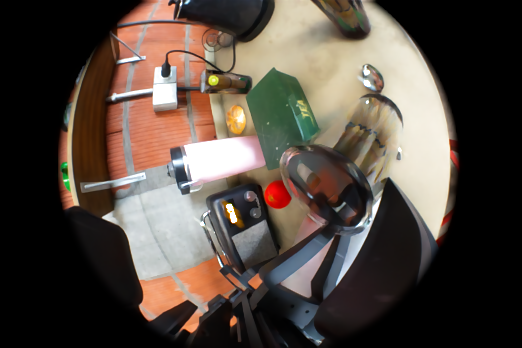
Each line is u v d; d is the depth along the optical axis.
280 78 0.178
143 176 0.321
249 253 0.299
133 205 0.280
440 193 0.059
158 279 0.278
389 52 0.076
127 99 0.287
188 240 0.368
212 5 0.134
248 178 0.430
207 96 0.481
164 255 0.307
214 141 0.250
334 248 0.067
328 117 0.190
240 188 0.339
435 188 0.067
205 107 0.474
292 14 0.156
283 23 0.182
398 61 0.073
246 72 0.321
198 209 0.407
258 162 0.295
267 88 0.197
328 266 0.061
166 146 0.382
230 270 0.211
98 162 0.195
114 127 0.263
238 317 0.052
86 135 0.136
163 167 0.371
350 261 0.085
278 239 0.373
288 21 0.171
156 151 0.360
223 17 0.173
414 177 0.096
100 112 0.199
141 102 0.324
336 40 0.128
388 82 0.098
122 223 0.245
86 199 0.116
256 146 0.285
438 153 0.061
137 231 0.272
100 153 0.210
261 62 0.268
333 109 0.179
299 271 0.111
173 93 0.351
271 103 0.199
